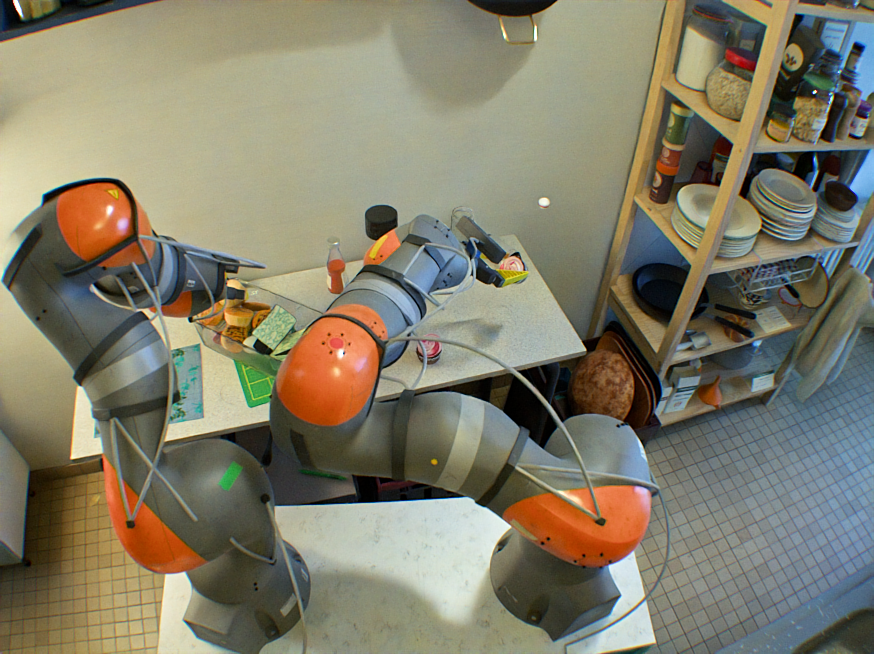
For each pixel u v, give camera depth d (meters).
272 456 1.697
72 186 0.743
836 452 2.184
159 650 1.007
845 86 1.398
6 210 1.293
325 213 1.625
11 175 1.236
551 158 1.701
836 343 1.836
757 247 1.638
